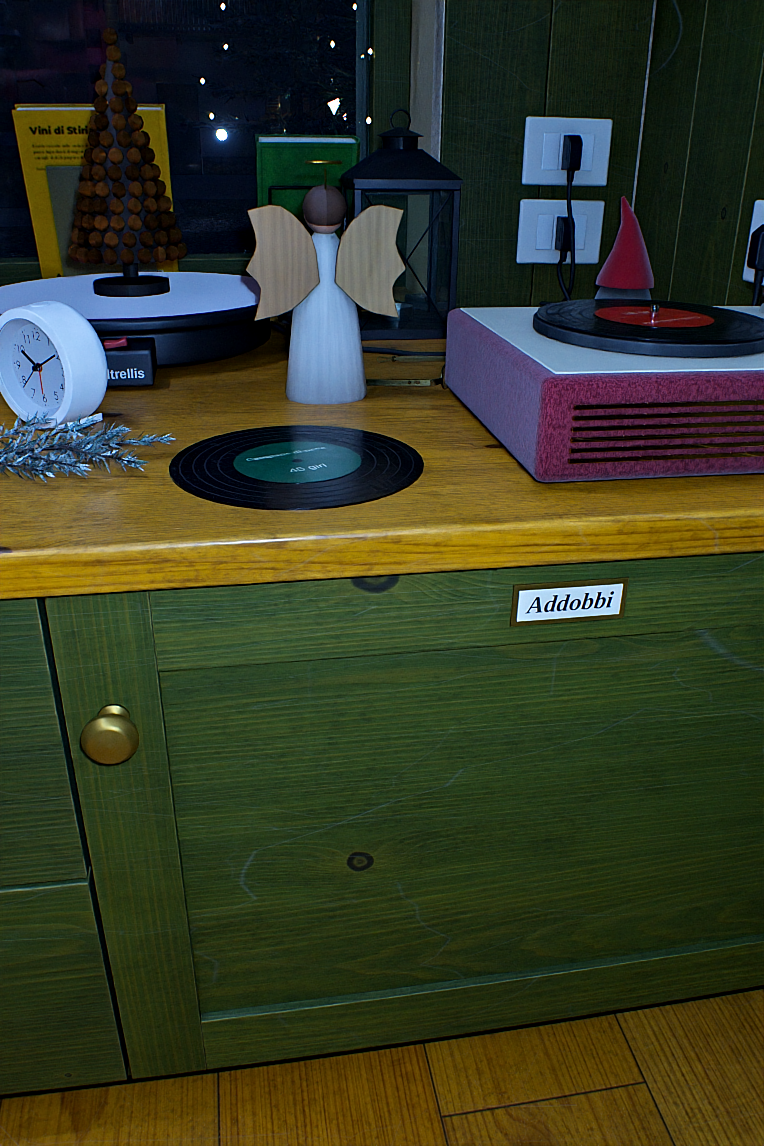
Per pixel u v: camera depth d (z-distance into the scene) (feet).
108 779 1.893
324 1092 2.644
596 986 2.470
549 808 2.179
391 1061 2.741
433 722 2.005
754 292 2.917
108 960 2.181
